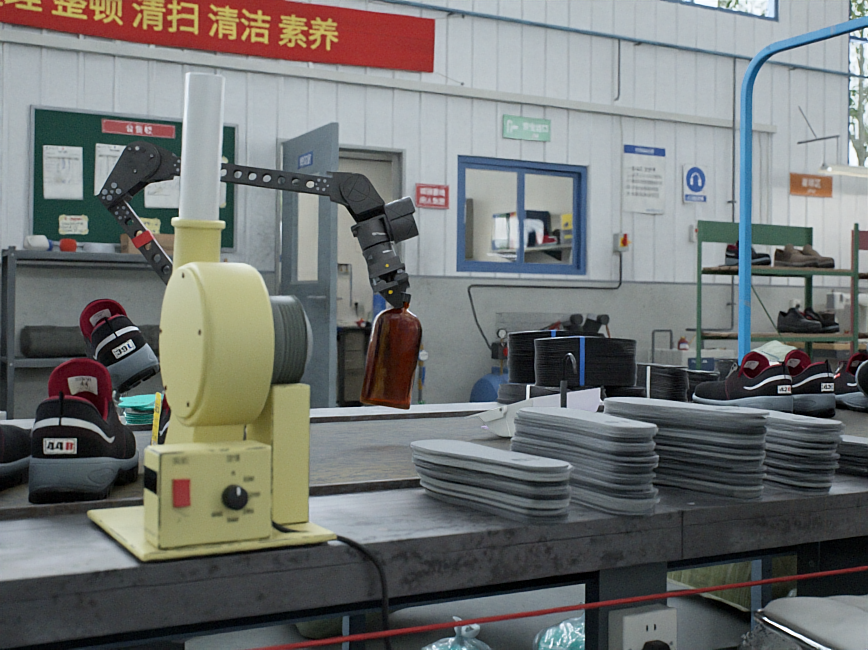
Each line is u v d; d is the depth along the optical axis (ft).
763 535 4.484
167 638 4.105
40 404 4.248
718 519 4.366
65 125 19.754
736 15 27.652
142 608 3.267
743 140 9.482
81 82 19.931
